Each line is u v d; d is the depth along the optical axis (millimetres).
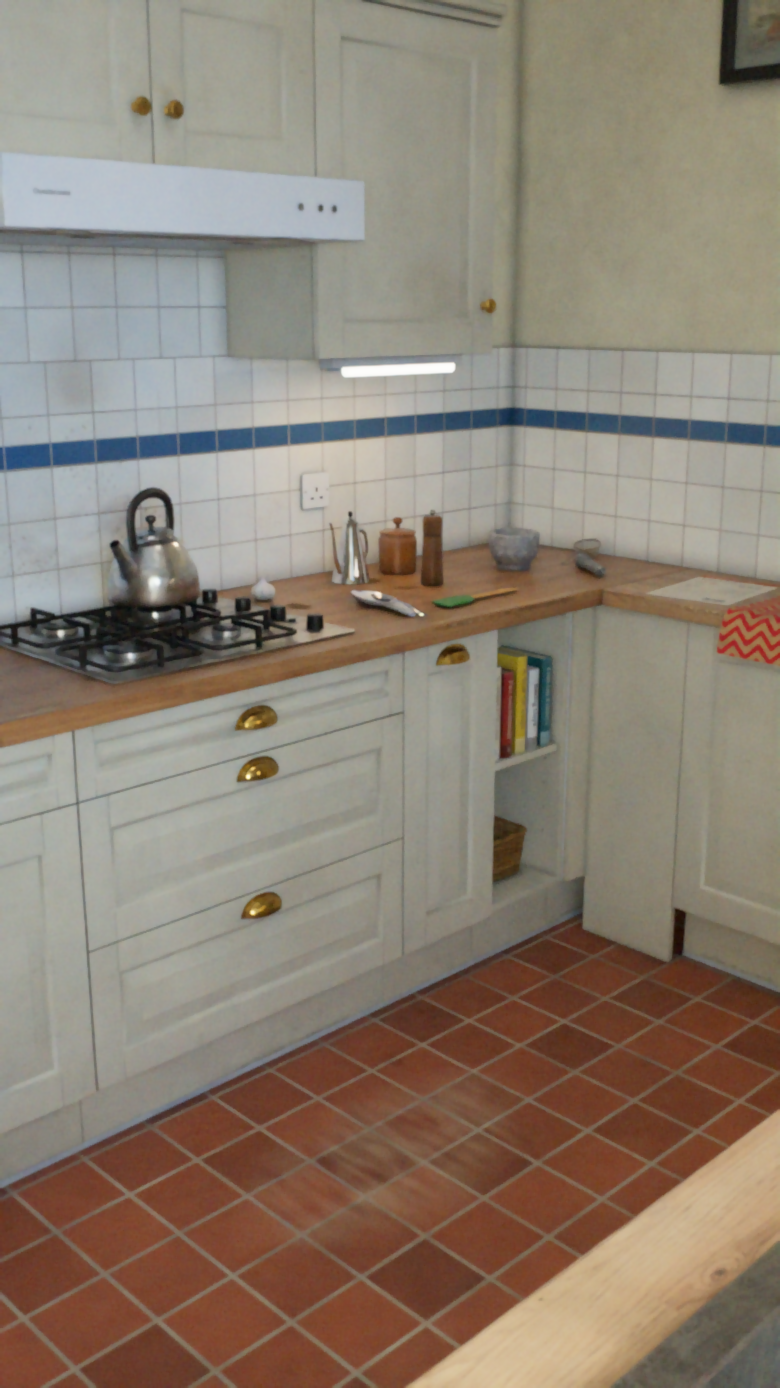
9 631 2819
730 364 3330
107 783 2432
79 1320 2185
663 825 3312
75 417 2892
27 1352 2117
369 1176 2551
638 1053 2972
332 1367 2089
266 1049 2932
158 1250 2349
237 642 2655
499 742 3253
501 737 3262
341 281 2919
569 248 3616
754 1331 899
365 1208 2460
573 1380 860
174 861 2574
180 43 2538
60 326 2826
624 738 3348
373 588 3275
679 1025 3087
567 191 3586
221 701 2577
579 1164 2586
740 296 3285
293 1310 2208
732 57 3151
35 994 2415
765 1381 916
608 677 3348
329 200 2667
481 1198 2488
